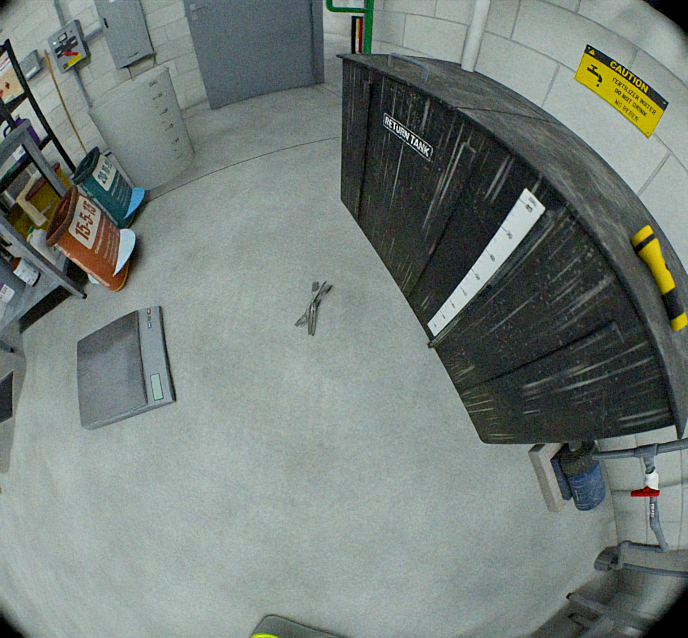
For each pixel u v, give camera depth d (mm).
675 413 100
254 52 1393
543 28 244
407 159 542
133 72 1213
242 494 611
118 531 489
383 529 564
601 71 193
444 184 469
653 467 198
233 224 1041
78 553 378
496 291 450
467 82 444
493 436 588
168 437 672
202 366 779
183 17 978
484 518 548
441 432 685
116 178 934
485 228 416
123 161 986
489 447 652
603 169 313
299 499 610
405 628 373
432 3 477
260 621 393
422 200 565
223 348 806
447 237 537
